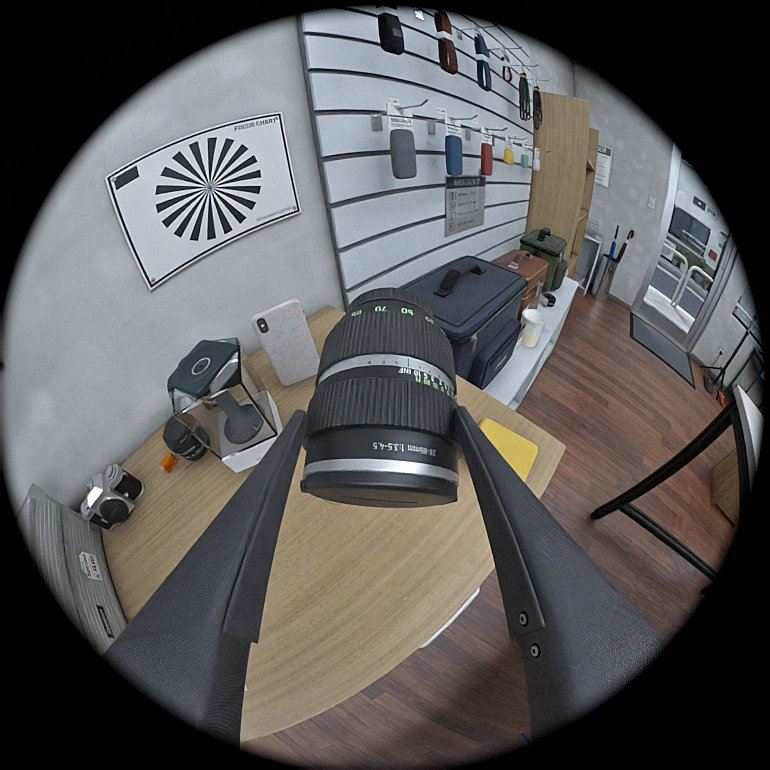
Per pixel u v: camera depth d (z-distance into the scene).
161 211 0.222
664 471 0.459
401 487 0.086
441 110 0.383
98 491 0.216
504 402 0.651
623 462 0.967
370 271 0.580
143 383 0.338
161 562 0.231
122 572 0.203
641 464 0.926
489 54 0.258
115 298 0.236
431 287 0.571
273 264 0.428
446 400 0.108
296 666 0.163
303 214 0.406
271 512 0.064
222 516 0.056
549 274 0.899
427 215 0.596
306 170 0.349
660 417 1.067
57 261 0.120
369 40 0.161
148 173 0.167
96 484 0.219
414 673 0.562
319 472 0.096
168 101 0.102
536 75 0.418
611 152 0.936
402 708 0.446
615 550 0.704
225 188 0.274
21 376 0.114
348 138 0.330
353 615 0.209
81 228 0.131
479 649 0.596
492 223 0.850
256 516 0.058
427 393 0.103
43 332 0.140
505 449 0.296
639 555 0.633
